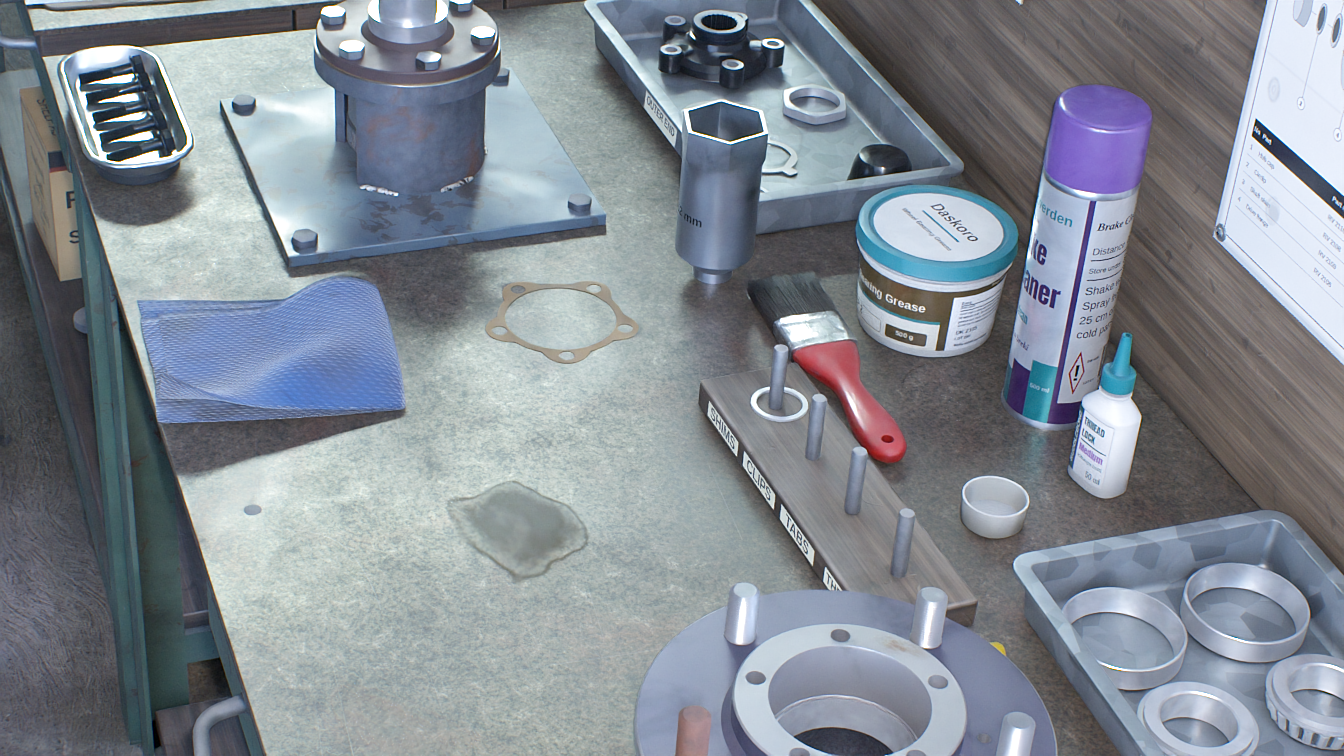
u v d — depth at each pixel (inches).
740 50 79.88
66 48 80.81
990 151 73.62
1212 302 62.89
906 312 66.33
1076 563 57.81
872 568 57.85
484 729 53.58
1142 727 52.76
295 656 55.17
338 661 55.12
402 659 55.32
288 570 57.68
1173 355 65.17
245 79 77.98
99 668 104.71
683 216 68.30
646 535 59.71
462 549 58.78
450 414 63.40
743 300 68.96
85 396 110.67
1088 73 67.22
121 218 70.42
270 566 57.76
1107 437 61.13
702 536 59.82
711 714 46.09
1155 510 61.96
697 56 79.64
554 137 75.35
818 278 70.21
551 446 62.52
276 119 75.13
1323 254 57.73
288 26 83.29
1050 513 61.55
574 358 65.92
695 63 79.42
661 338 67.05
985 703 46.87
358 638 55.82
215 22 82.22
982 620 57.85
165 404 62.81
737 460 62.44
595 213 71.68
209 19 82.08
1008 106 72.05
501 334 66.69
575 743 53.40
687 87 79.30
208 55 79.19
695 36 79.89
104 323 88.67
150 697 93.82
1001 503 61.64
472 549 58.80
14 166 127.32
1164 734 53.54
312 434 62.27
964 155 75.34
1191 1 61.67
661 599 57.71
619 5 81.23
